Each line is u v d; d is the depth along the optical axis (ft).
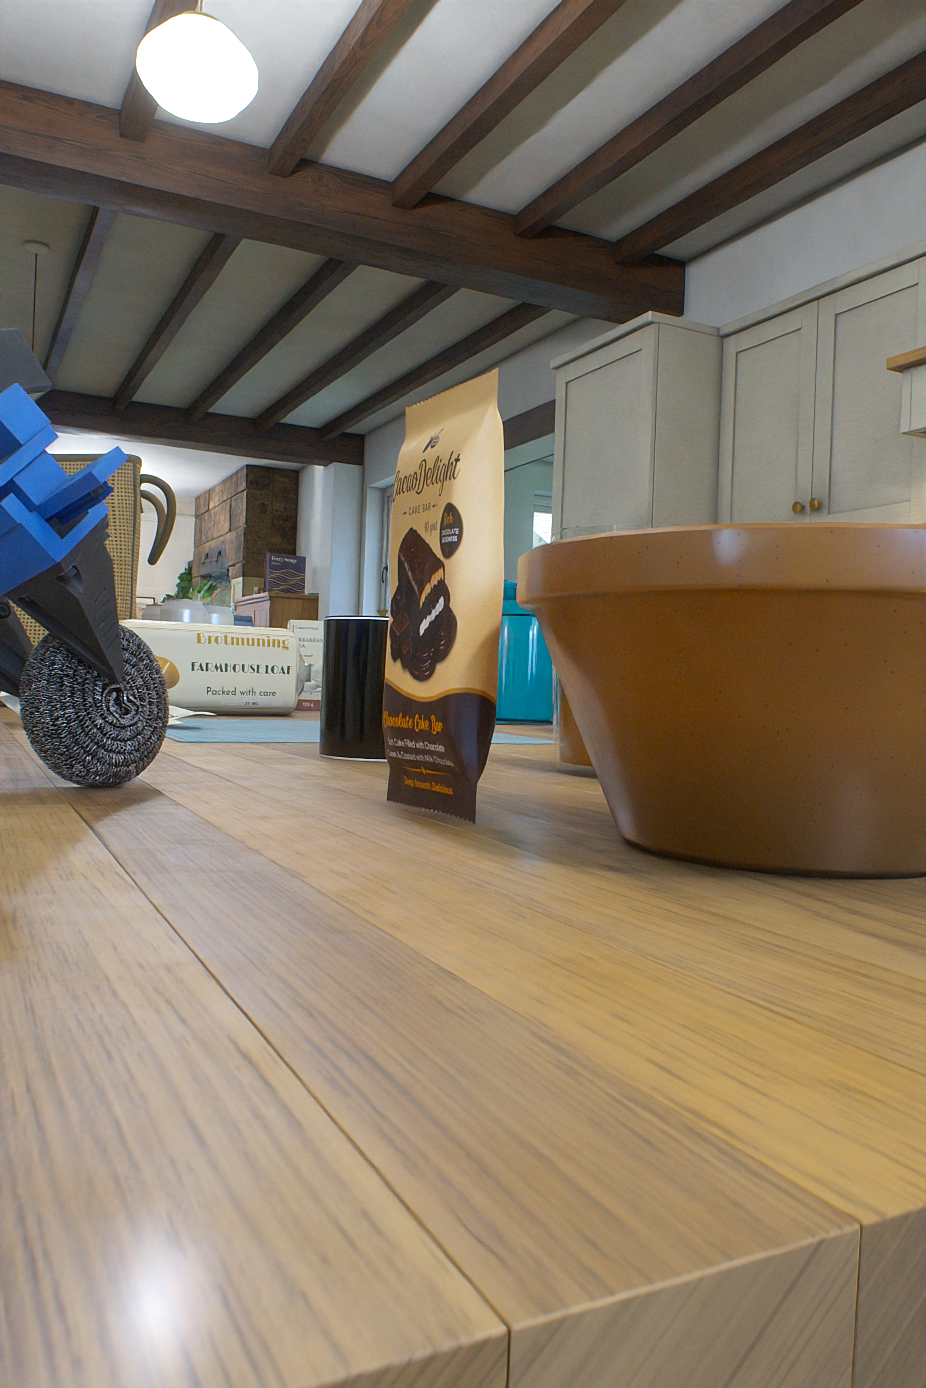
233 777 1.792
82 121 10.083
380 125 10.399
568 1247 0.334
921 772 0.974
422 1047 0.514
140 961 0.645
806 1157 0.405
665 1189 0.376
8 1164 0.375
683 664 0.985
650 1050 0.521
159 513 5.281
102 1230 0.333
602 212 12.166
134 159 10.308
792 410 10.294
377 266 12.274
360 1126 0.420
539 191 11.700
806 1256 0.343
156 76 6.538
